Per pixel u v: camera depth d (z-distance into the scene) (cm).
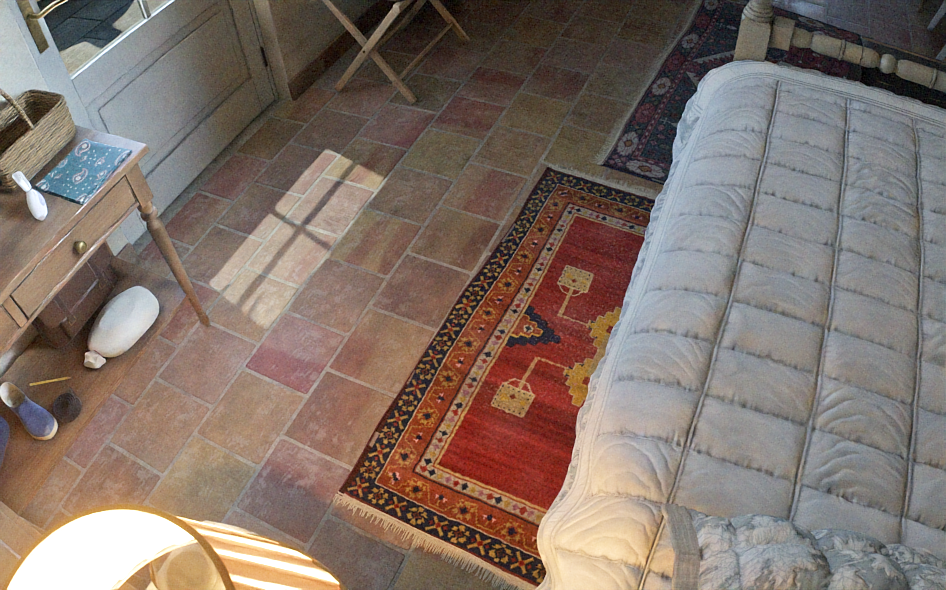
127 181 176.7
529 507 183.0
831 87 176.1
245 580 52.4
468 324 223.5
